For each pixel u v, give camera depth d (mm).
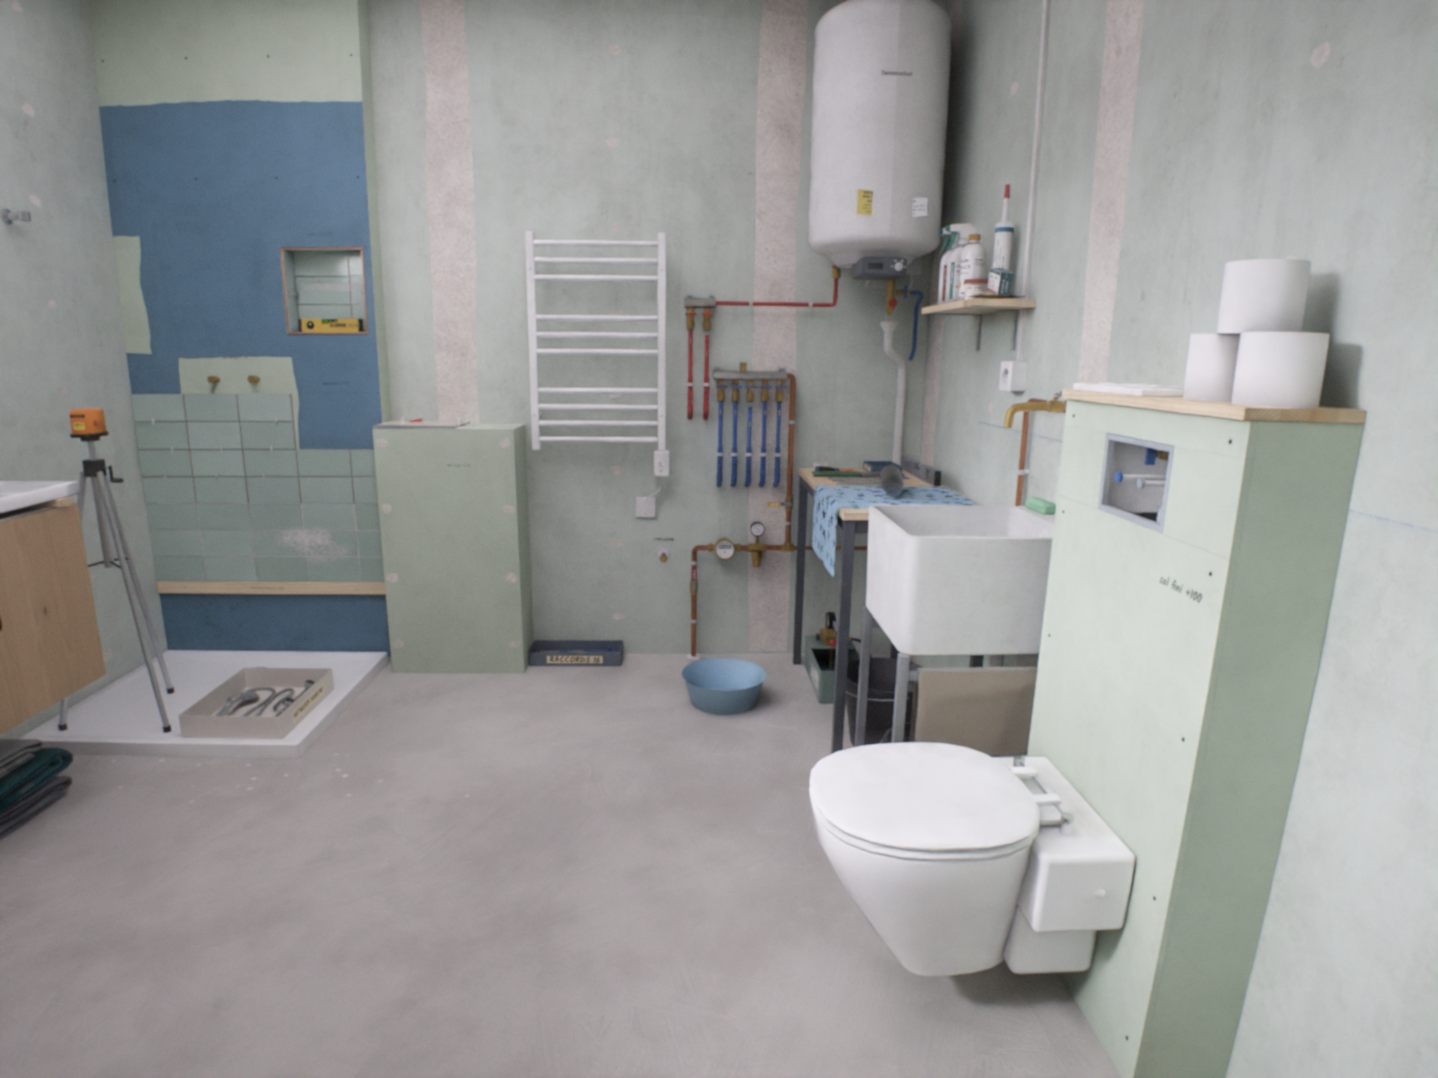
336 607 3122
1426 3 937
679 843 2018
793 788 2284
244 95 2696
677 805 2191
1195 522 1173
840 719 2341
